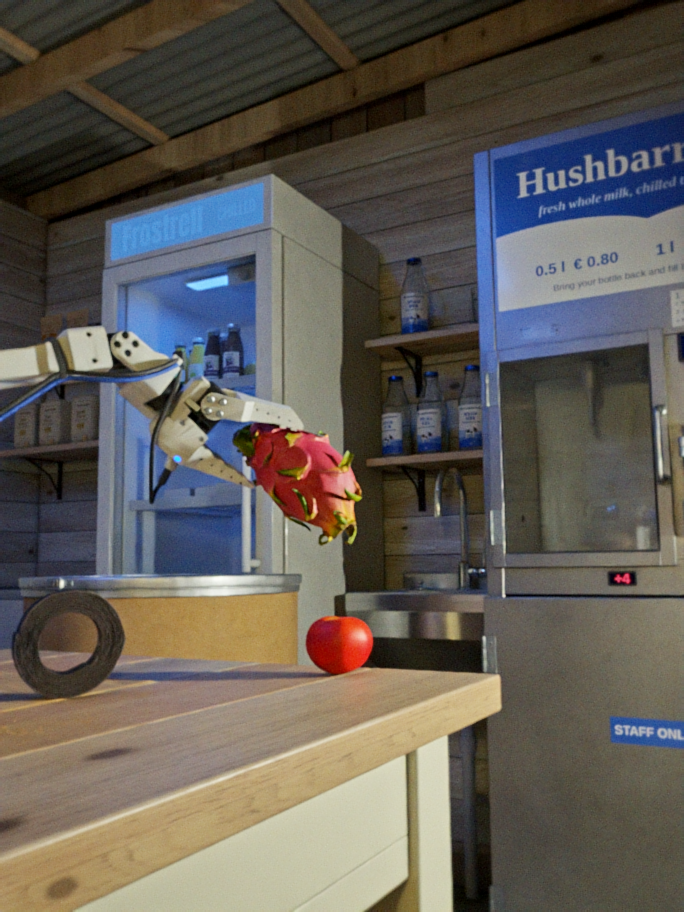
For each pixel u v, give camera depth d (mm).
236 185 2276
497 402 1863
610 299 1783
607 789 1652
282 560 2133
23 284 3462
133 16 2512
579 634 1708
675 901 1574
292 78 2986
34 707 661
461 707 727
